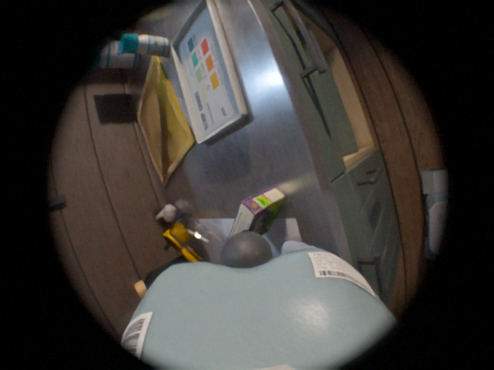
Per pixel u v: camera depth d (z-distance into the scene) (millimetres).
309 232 247
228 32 246
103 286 477
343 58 837
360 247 346
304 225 250
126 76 632
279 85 218
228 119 293
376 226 468
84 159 506
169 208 558
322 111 338
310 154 217
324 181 229
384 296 292
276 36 227
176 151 461
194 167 424
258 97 245
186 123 386
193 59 313
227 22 241
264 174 276
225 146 323
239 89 256
